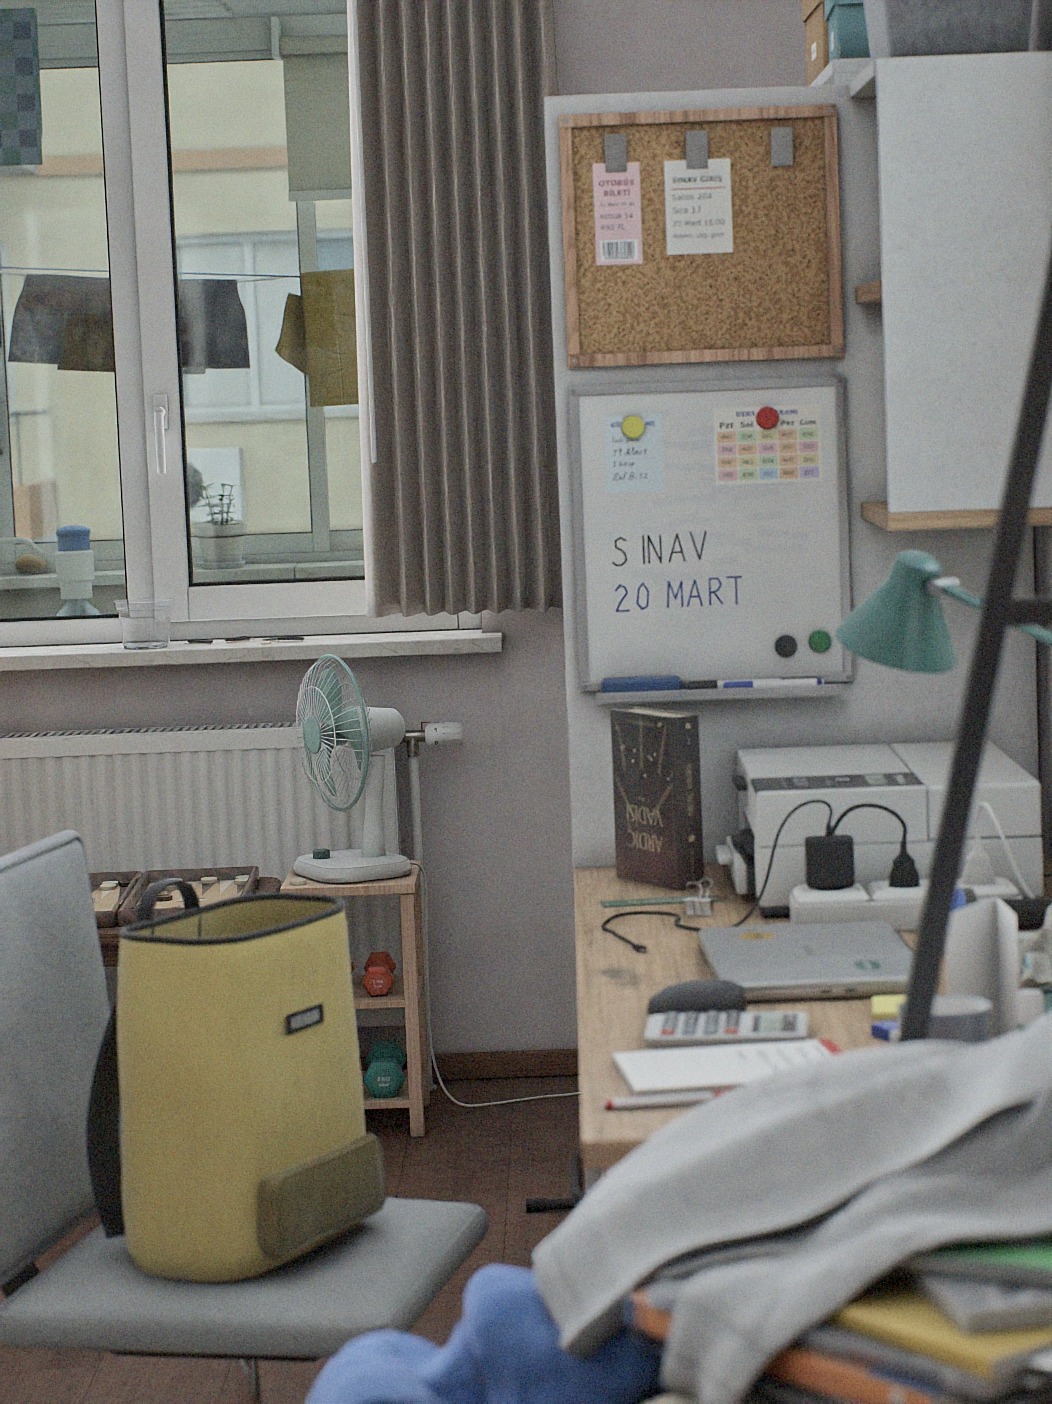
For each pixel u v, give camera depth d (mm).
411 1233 3304
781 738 3976
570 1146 5492
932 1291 1849
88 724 5989
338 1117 3283
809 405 3921
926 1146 2022
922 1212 1913
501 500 5849
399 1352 2110
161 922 3279
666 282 3908
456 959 6031
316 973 3253
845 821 3550
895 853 3553
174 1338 3079
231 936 3143
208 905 3355
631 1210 2092
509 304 5727
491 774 5992
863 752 3875
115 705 5985
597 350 3918
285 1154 3201
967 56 3569
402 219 5785
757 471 3930
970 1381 1756
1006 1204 1929
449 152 5756
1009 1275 1833
